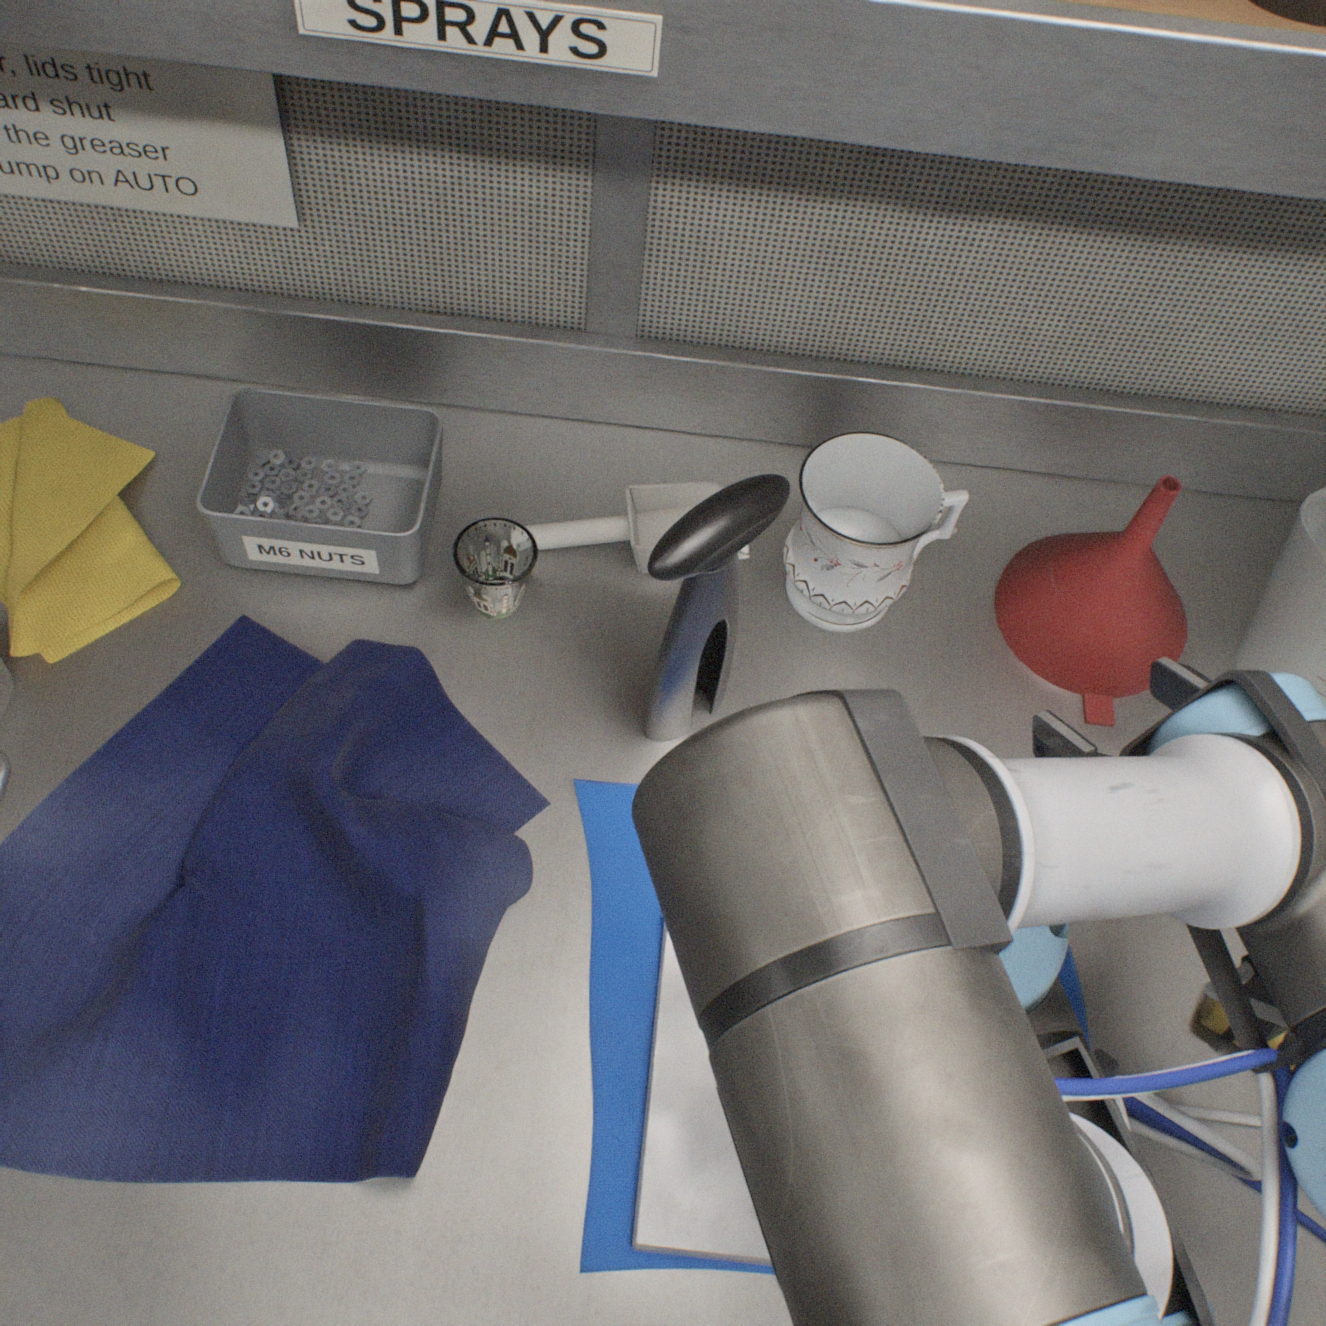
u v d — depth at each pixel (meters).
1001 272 0.826
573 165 0.786
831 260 0.829
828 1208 0.292
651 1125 0.683
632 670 0.838
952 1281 0.276
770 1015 0.312
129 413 0.914
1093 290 0.832
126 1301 0.635
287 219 0.829
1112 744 0.838
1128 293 0.832
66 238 0.862
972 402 0.897
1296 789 0.436
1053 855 0.379
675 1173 0.672
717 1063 0.327
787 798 0.330
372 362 0.910
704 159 0.775
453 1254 0.656
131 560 0.836
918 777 0.342
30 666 0.807
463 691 0.821
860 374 0.890
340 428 0.877
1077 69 0.456
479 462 0.915
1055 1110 0.305
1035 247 0.808
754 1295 0.657
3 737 0.781
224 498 0.849
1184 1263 0.473
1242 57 0.448
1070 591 0.838
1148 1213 0.455
